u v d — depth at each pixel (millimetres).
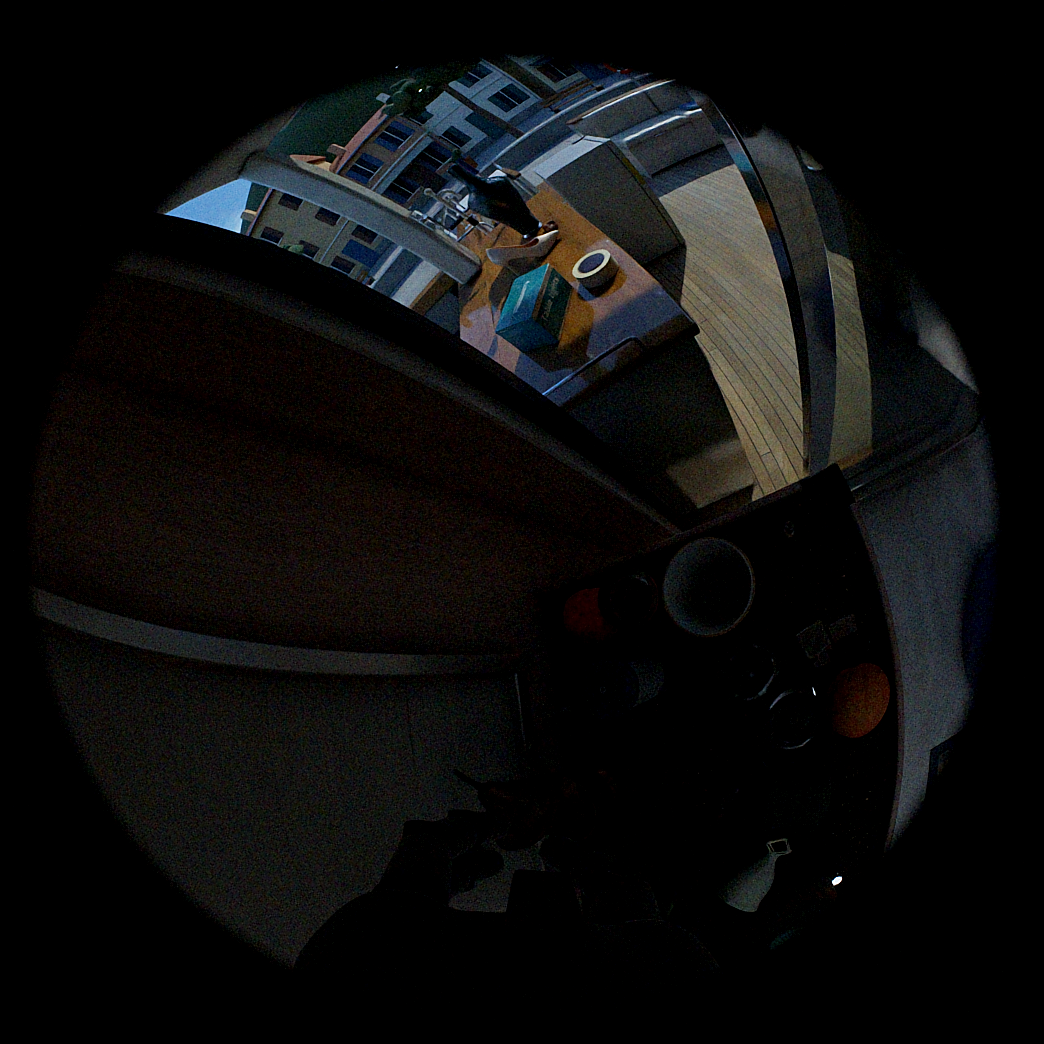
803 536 325
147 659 169
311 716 260
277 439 347
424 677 389
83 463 140
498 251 812
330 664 268
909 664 516
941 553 481
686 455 884
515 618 543
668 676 400
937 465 501
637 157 1452
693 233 1358
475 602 496
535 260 876
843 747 218
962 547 402
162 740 143
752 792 282
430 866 80
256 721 221
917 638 514
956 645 364
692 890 264
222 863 119
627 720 438
